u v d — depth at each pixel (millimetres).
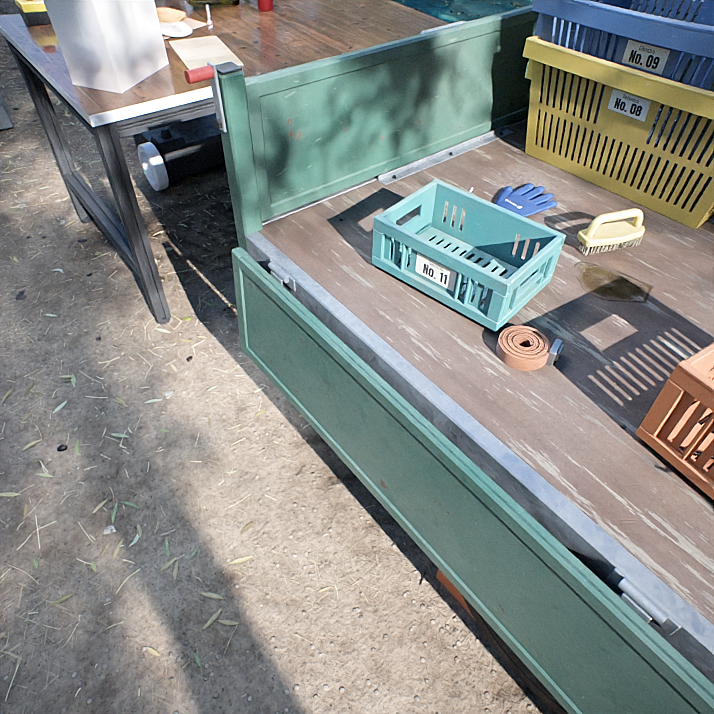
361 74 1220
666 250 1234
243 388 1750
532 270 1008
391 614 1295
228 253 2230
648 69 1193
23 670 1208
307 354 1148
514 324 1061
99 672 1202
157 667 1210
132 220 1660
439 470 923
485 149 1544
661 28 1125
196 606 1298
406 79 1307
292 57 1711
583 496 813
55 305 1999
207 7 1871
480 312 1032
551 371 980
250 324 1329
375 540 1417
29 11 1807
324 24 1932
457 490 904
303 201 1315
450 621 1287
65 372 1783
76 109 1482
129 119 1479
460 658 1234
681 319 1080
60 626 1264
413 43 1255
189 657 1224
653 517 792
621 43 1207
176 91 1519
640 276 1169
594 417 912
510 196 1352
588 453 864
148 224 2354
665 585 726
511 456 856
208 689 1184
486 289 1103
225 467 1554
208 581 1338
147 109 1482
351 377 1037
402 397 957
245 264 1206
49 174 2620
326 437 1226
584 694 848
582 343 1029
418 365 983
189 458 1572
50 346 1861
